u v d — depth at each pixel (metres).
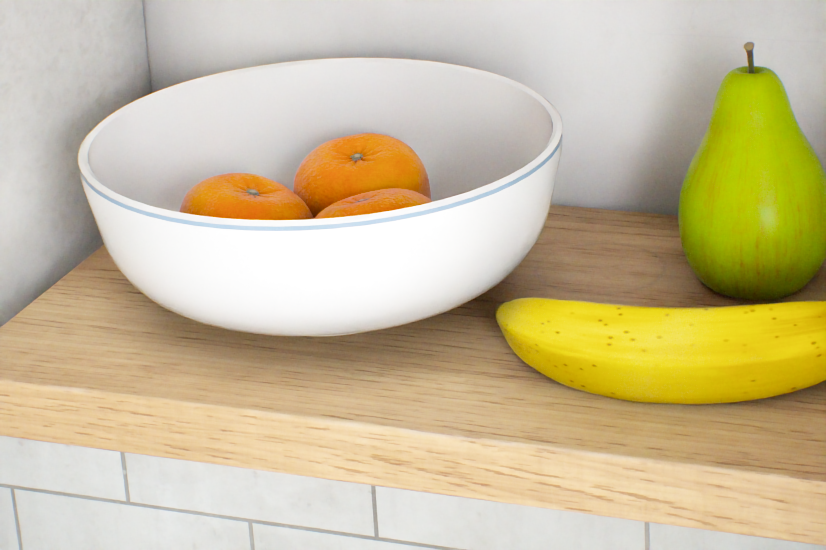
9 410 0.928
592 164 1.065
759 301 0.954
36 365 0.934
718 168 0.938
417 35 1.071
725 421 0.853
